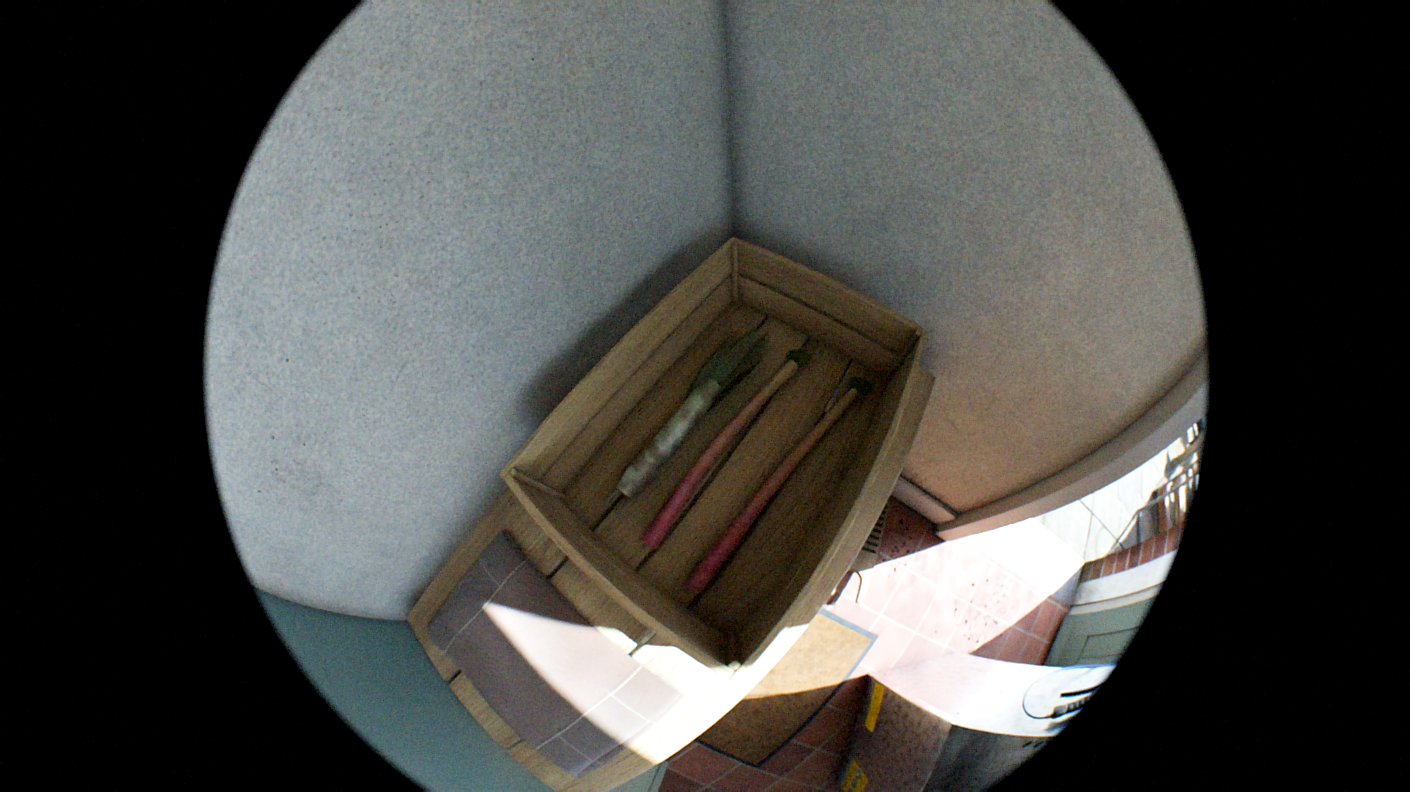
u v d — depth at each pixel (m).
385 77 0.059
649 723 0.199
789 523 0.326
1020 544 0.600
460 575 0.294
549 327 0.345
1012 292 0.267
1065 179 0.124
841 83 0.241
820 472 0.354
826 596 0.282
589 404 0.329
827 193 0.377
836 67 0.227
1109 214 0.091
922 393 0.403
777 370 0.432
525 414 0.375
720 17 0.229
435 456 0.270
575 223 0.298
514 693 0.201
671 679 0.239
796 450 0.353
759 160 0.403
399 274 0.167
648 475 0.345
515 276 0.273
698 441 0.387
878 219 0.354
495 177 0.198
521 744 0.150
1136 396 0.127
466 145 0.158
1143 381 0.110
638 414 0.411
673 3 0.181
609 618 0.281
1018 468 0.403
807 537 0.316
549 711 0.194
